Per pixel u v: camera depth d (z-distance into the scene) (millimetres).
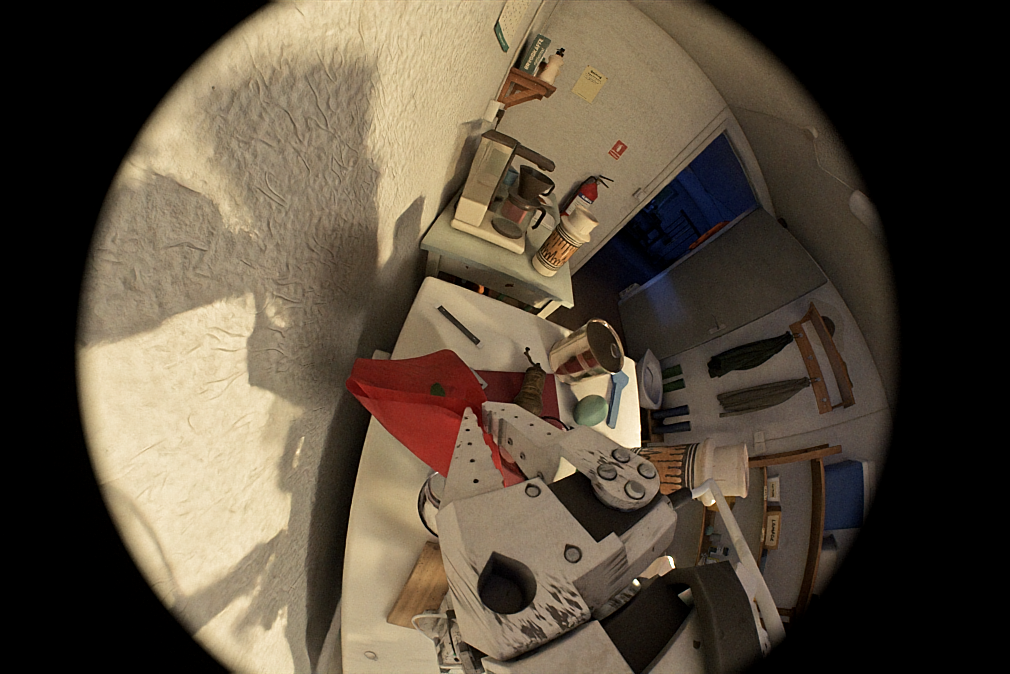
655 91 378
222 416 71
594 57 333
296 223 106
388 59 59
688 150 598
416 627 109
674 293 1508
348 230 188
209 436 57
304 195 99
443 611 133
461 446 75
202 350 53
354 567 143
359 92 71
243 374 93
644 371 1260
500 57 210
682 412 1183
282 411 152
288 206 89
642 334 1837
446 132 290
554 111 711
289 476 162
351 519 174
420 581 158
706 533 579
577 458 54
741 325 857
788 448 404
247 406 99
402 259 458
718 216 2051
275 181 66
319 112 58
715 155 748
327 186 118
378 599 130
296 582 116
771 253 568
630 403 439
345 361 313
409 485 220
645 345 1774
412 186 303
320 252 156
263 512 101
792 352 514
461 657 55
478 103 330
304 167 82
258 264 85
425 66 99
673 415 1262
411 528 196
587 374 319
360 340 363
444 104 203
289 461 165
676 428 1188
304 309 163
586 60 364
